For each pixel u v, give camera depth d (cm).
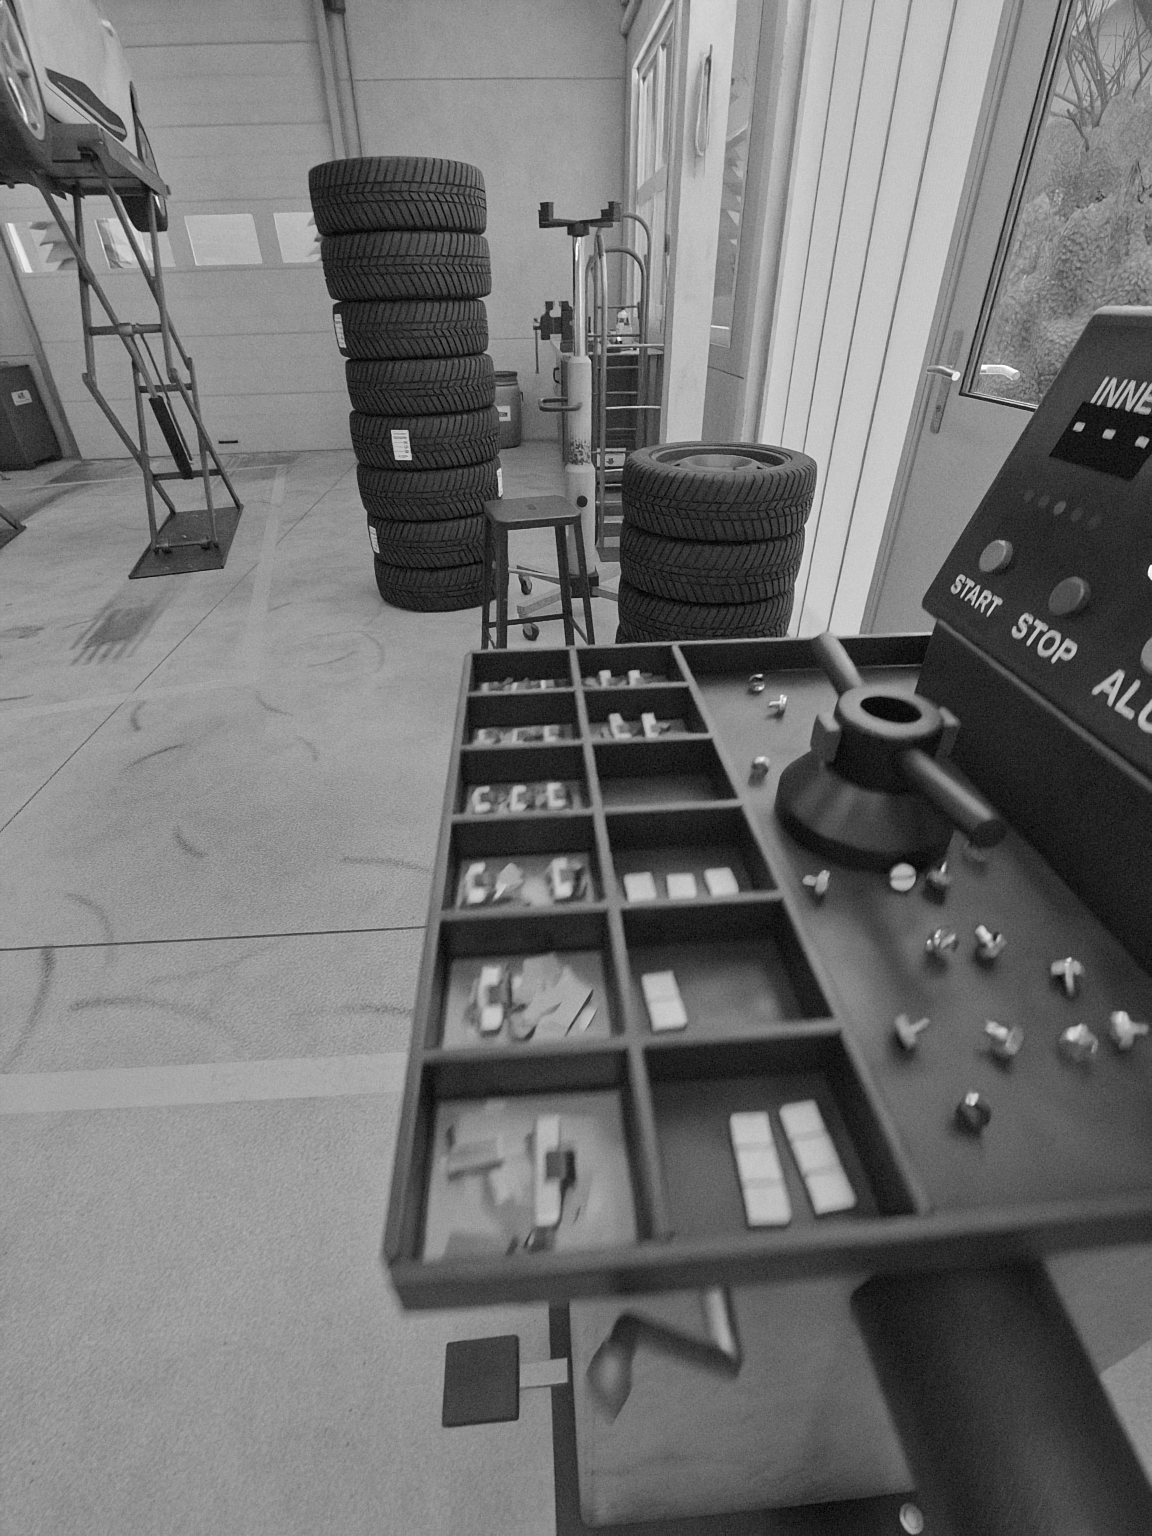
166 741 225.7
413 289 243.5
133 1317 96.3
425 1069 32.4
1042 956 40.9
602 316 325.0
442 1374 90.9
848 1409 51.1
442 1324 95.6
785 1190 30.4
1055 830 46.4
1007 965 40.4
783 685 69.7
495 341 639.0
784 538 208.6
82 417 635.6
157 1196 109.8
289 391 638.2
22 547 415.6
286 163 549.5
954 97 155.2
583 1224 29.0
